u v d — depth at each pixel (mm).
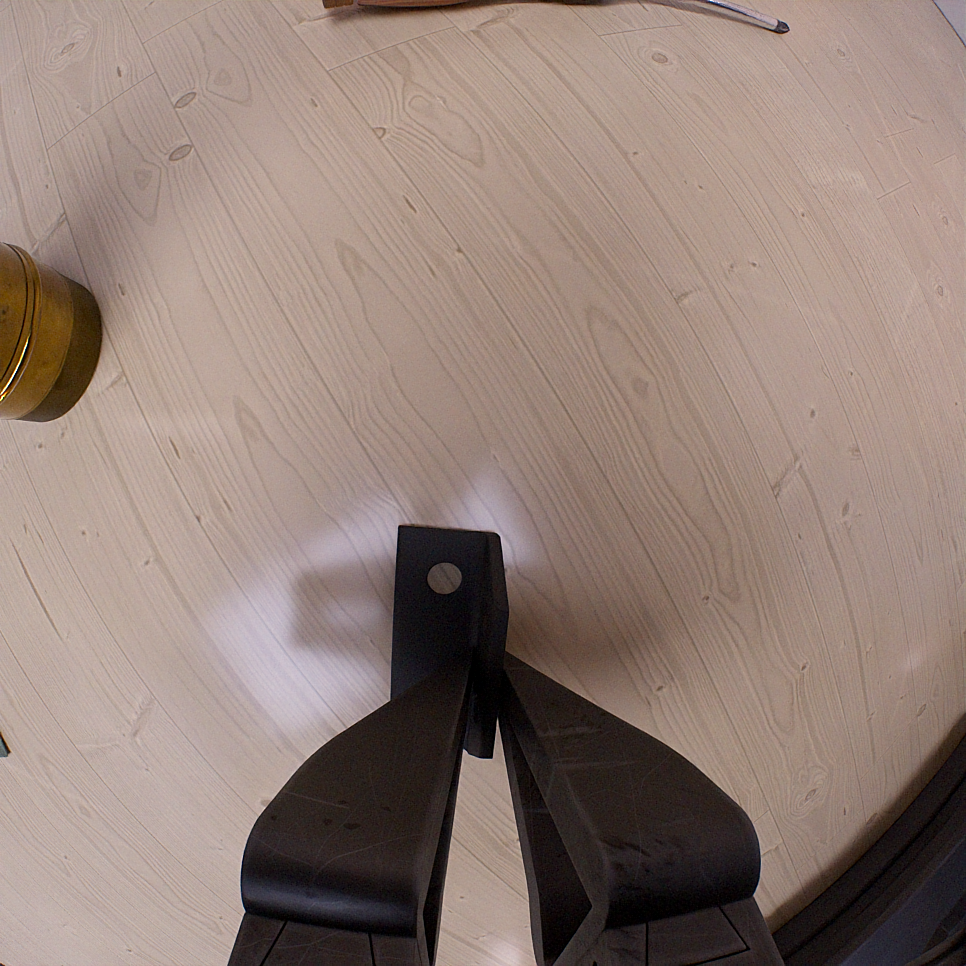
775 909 143
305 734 109
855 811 146
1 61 76
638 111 115
